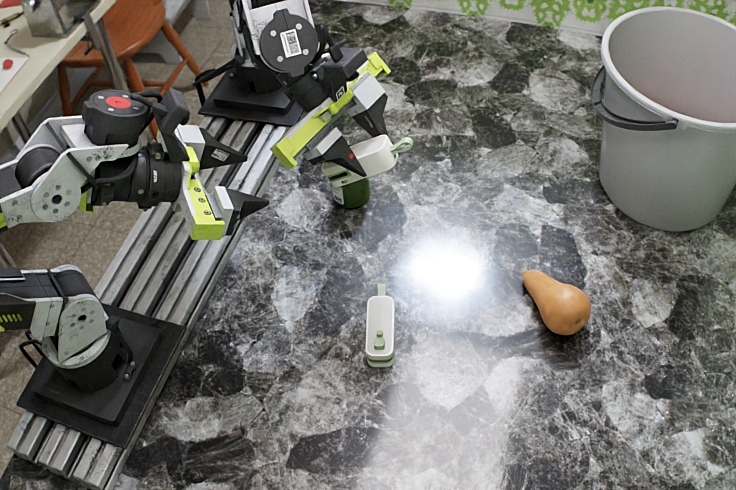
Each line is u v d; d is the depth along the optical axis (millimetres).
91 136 689
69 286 787
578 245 1018
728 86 997
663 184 936
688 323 916
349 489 823
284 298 1008
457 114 1218
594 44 1321
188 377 939
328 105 809
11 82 1595
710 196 938
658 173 926
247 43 788
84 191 697
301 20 731
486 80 1271
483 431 854
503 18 1388
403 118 1223
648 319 927
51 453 836
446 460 835
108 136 683
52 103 2645
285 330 974
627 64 1029
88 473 823
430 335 948
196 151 819
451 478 820
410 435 860
